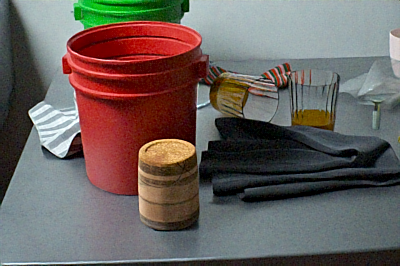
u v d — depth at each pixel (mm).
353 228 936
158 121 990
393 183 1046
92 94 975
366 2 1587
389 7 1594
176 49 1107
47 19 1545
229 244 905
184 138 1028
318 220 956
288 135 1134
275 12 1578
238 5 1568
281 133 1143
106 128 991
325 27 1596
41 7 1537
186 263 876
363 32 1605
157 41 1118
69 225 945
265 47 1598
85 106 1002
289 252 887
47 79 1581
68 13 1545
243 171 1051
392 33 1459
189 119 1030
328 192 1025
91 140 1015
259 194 999
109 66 958
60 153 1131
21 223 948
